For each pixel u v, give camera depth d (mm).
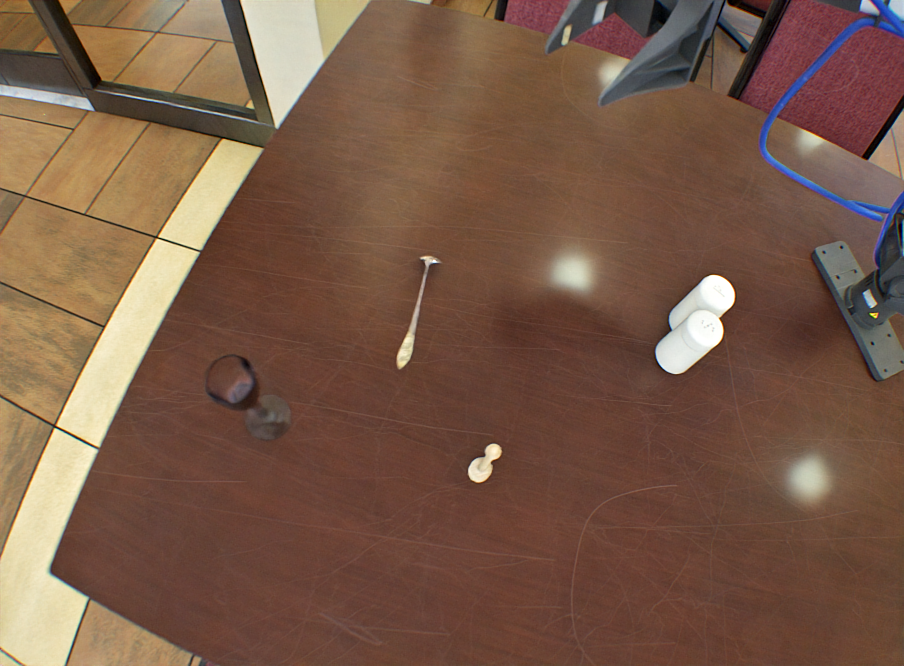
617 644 477
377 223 630
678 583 500
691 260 637
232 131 1556
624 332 596
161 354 558
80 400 1279
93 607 1097
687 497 532
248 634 464
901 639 475
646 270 627
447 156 672
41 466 1208
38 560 1122
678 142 709
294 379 557
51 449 1226
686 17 322
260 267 602
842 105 949
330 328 579
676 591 497
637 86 395
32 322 1349
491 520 516
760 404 573
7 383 1279
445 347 578
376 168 660
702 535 518
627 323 600
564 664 469
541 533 514
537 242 632
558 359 580
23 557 1120
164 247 1453
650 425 559
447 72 731
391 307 592
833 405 578
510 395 563
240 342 568
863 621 485
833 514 529
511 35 771
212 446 527
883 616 486
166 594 470
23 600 1081
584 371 577
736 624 485
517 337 587
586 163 681
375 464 530
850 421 571
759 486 539
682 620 486
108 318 1366
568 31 402
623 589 497
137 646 1076
